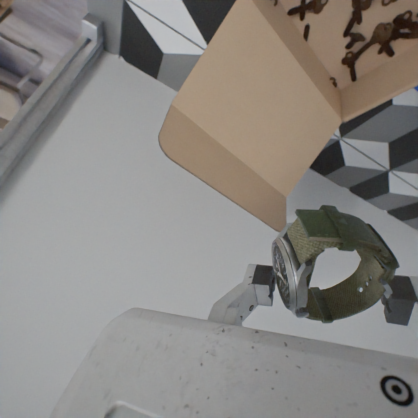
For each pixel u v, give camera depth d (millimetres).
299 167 406
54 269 364
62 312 353
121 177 445
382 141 529
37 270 355
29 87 1875
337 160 613
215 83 309
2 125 1790
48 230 375
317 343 90
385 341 601
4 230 352
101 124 457
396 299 107
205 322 108
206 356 95
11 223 358
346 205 686
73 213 396
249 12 292
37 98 393
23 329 331
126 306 390
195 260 458
